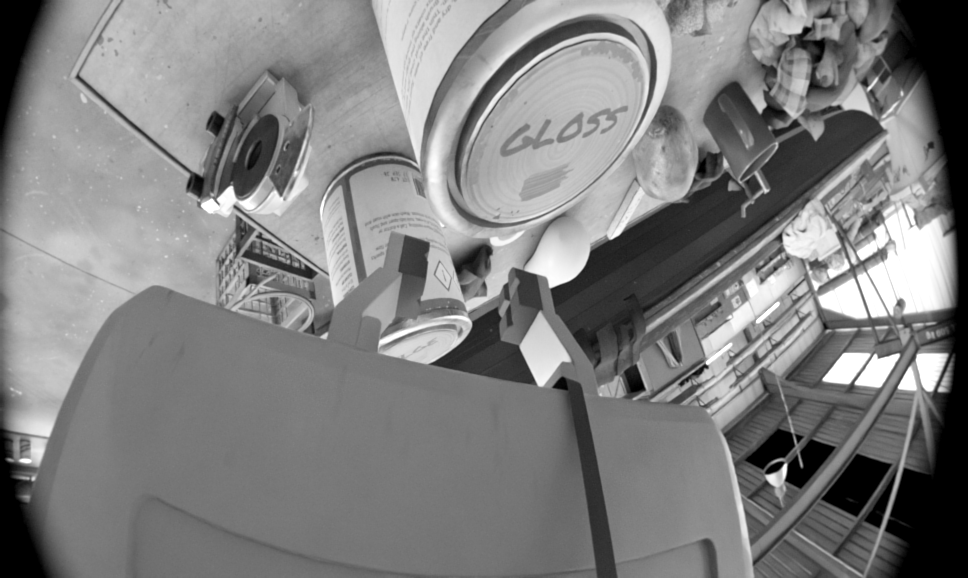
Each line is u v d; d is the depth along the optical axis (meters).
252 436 0.051
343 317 0.082
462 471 0.063
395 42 0.109
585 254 0.455
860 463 3.445
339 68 0.181
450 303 0.231
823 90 0.234
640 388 4.208
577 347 0.105
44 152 0.432
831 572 2.461
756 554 1.522
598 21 0.079
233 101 0.159
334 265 0.238
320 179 0.246
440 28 0.084
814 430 5.269
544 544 0.059
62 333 0.895
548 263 0.475
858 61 0.190
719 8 0.198
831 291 7.511
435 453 0.063
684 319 1.281
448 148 0.096
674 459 0.081
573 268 0.461
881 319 5.271
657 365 3.391
